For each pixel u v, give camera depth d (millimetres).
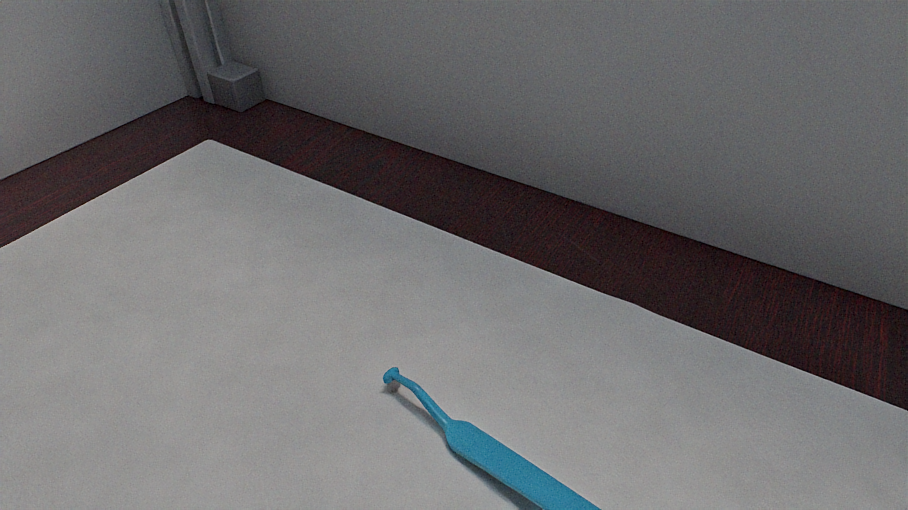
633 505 283
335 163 521
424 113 513
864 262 385
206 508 279
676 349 358
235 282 400
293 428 313
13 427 311
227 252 423
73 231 441
